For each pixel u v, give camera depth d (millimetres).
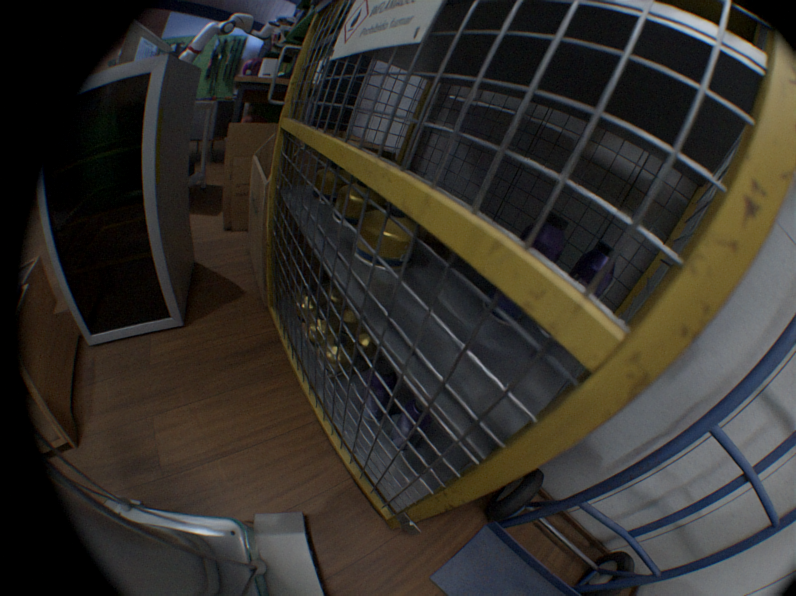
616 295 466
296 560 264
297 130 327
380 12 146
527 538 562
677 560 348
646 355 93
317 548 384
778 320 215
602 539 550
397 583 382
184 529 162
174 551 91
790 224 160
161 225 391
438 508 253
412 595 365
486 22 165
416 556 453
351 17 179
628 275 440
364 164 205
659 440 430
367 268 399
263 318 804
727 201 55
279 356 730
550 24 127
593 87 220
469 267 542
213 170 1594
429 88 589
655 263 362
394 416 644
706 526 306
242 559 189
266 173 859
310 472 523
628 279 442
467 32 113
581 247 496
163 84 160
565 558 520
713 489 314
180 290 584
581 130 417
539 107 457
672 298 81
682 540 352
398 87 726
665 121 182
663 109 161
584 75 201
